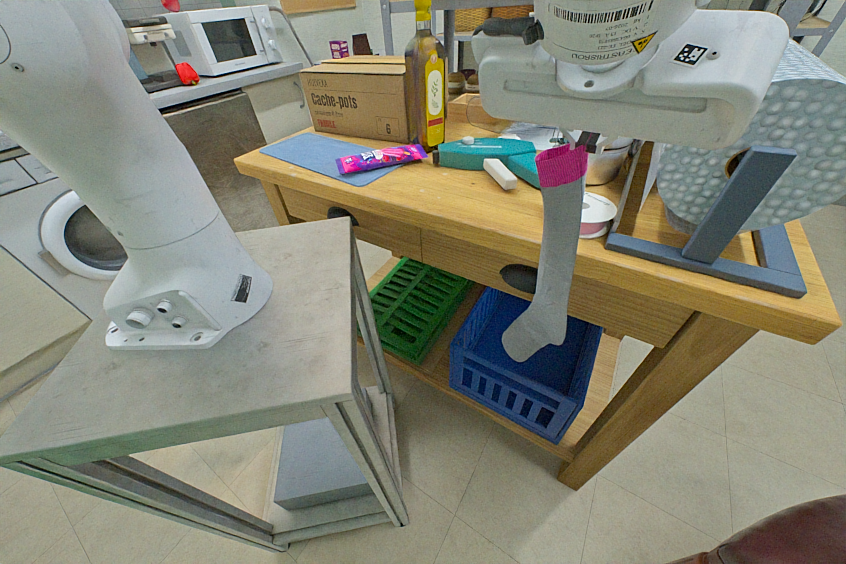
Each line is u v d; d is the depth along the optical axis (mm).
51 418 351
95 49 218
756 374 1173
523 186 586
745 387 1140
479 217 517
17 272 1194
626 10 151
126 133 269
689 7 159
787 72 303
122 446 352
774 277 358
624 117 241
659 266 402
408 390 1223
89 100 228
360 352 1370
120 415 348
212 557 890
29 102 203
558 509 915
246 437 1133
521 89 266
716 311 380
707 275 384
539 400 798
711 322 420
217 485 1024
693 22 192
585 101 244
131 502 462
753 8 867
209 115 1509
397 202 574
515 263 552
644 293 416
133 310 389
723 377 1173
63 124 231
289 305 457
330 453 842
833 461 955
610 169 545
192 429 351
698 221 393
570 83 225
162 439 355
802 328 341
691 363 473
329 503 842
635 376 595
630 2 148
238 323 433
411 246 681
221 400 353
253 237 600
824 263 1570
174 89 1459
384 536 897
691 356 466
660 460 989
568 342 1112
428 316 1143
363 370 1303
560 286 424
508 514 915
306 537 812
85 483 403
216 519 604
